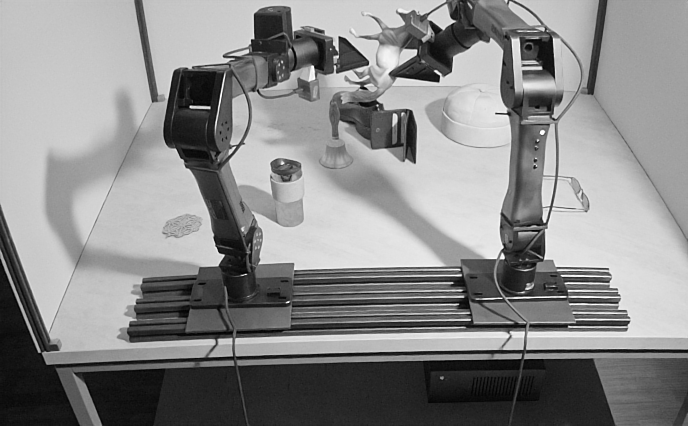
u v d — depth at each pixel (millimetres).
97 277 1432
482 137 1707
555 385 2089
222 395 2106
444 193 1589
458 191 1594
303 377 2142
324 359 1326
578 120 1854
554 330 1272
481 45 1896
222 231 1178
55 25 1254
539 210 1170
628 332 1271
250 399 2091
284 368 2169
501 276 1300
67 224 1406
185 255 1464
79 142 1448
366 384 2115
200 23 1841
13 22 1069
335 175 1654
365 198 1582
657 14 1445
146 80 1939
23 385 2495
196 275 1367
